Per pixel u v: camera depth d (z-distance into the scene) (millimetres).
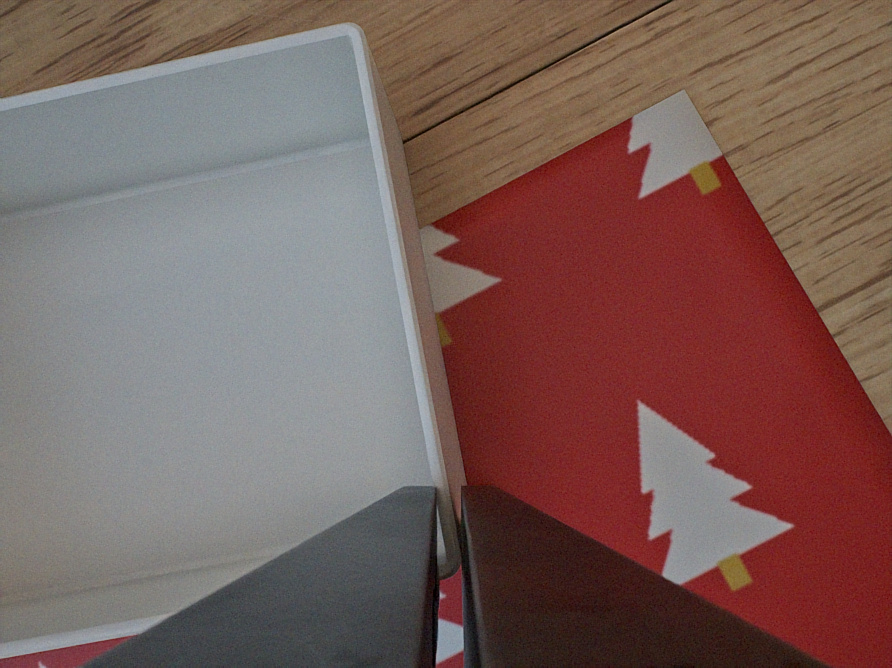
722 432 147
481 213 155
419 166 158
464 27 161
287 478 150
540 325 152
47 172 143
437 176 157
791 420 146
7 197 151
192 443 152
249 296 155
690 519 145
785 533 143
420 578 58
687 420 147
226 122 137
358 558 64
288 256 155
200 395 153
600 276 152
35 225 160
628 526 146
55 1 169
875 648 140
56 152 136
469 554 66
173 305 156
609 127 156
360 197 155
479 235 155
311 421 151
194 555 149
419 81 160
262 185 157
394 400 150
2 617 133
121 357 155
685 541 145
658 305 150
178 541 150
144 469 152
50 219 160
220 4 166
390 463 149
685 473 146
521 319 152
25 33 169
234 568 139
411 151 158
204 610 50
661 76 156
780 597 142
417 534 74
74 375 156
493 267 154
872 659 140
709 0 157
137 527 151
